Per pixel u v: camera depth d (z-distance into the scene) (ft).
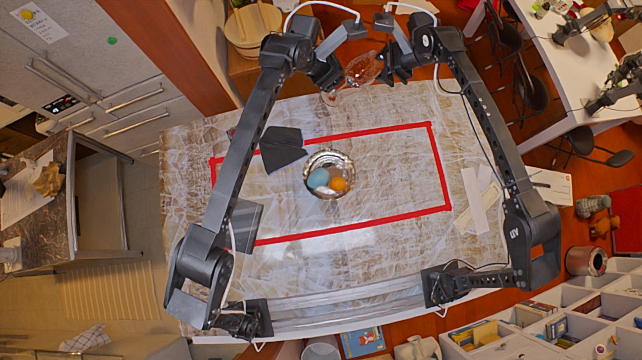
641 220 4.474
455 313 5.333
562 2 3.876
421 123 3.255
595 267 4.798
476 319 5.278
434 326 5.300
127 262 5.689
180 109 3.852
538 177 4.480
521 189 1.200
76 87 2.478
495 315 5.184
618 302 3.493
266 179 3.174
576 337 3.551
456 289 2.147
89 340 3.610
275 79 1.450
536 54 6.539
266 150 3.180
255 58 3.339
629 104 3.756
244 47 3.065
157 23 1.800
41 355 3.225
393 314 2.871
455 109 3.286
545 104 4.658
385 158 3.185
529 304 4.830
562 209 5.653
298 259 3.004
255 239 3.024
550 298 5.145
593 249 4.583
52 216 3.556
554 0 3.577
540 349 3.158
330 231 3.051
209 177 3.197
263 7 3.061
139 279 5.596
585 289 4.380
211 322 1.211
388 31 1.667
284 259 3.007
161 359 3.985
